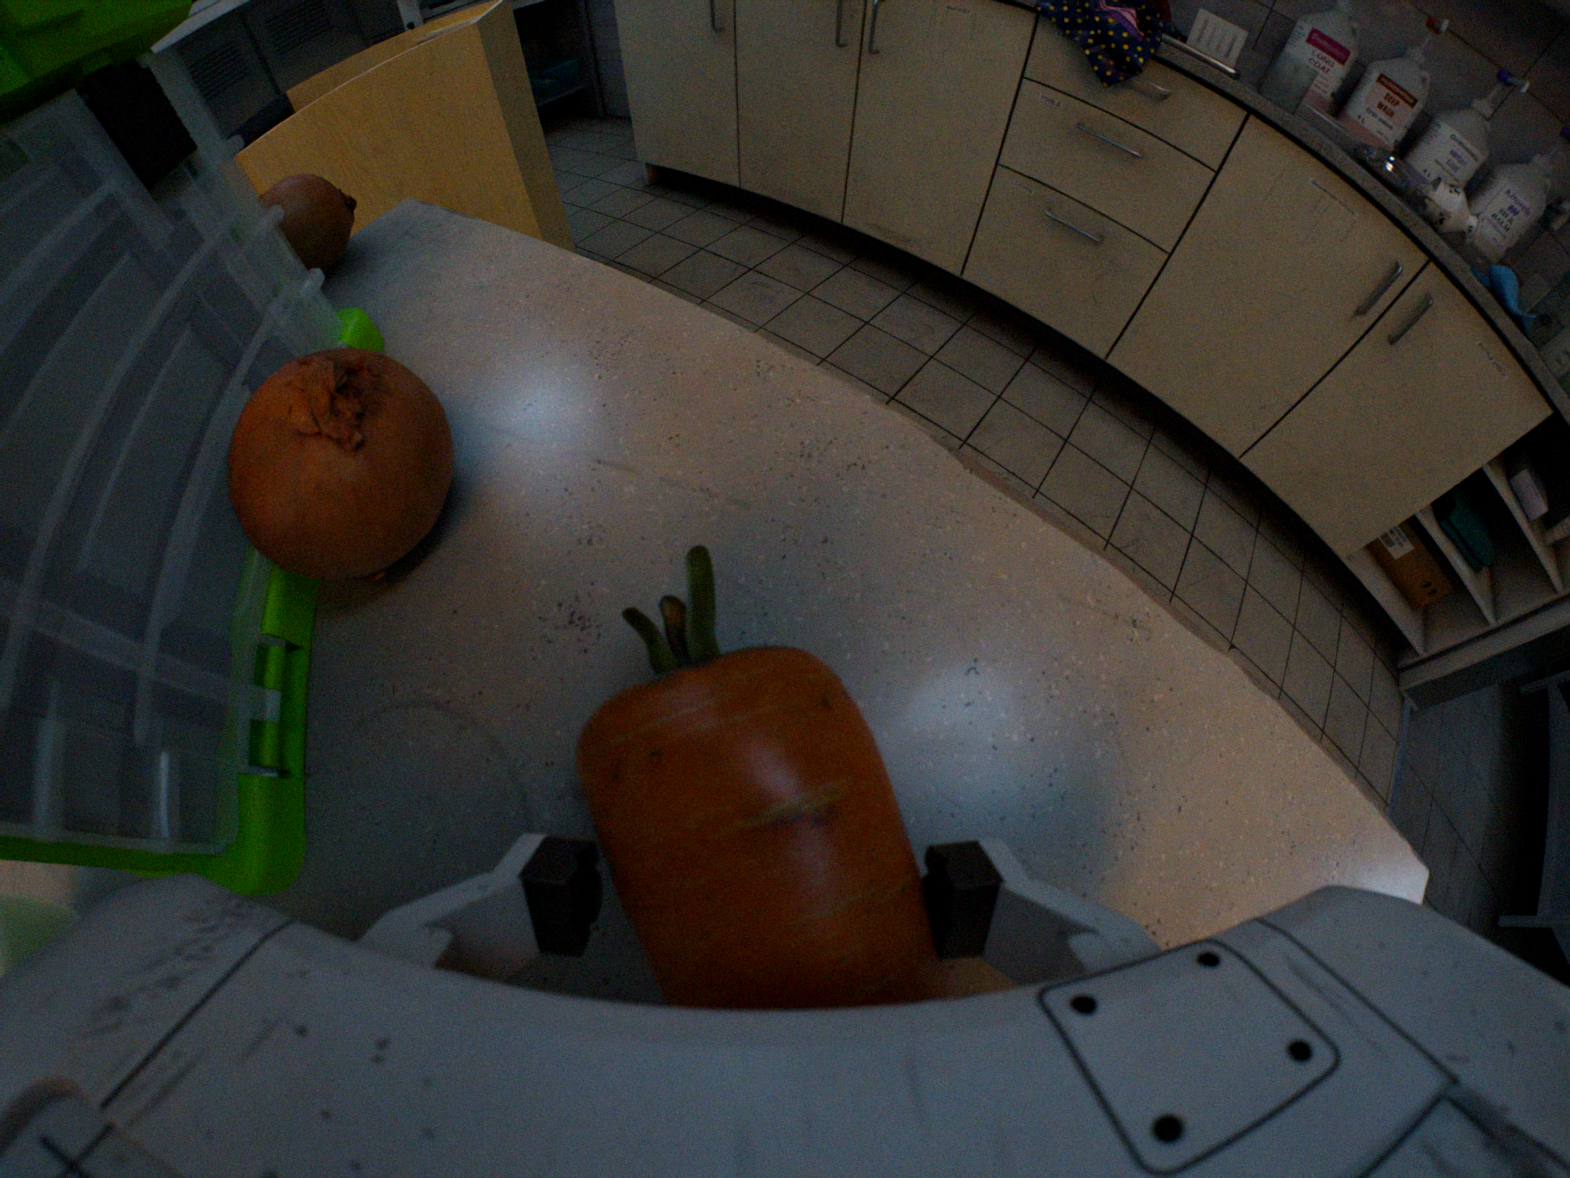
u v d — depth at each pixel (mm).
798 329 1295
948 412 1198
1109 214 847
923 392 1220
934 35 717
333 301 218
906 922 78
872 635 149
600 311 200
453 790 130
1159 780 133
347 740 133
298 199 174
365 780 129
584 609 150
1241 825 126
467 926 66
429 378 188
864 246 1435
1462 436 498
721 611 151
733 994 70
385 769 130
